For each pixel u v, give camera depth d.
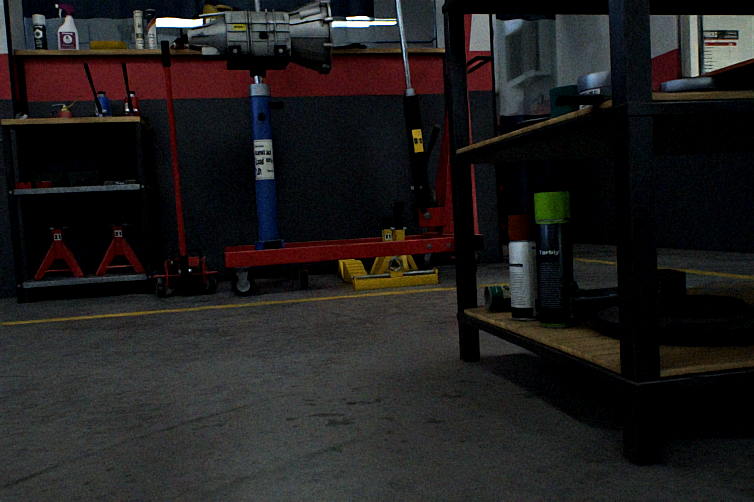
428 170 4.194
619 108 0.847
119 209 3.563
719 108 0.859
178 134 3.882
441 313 2.250
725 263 3.373
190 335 2.084
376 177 4.129
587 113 0.933
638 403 0.858
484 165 4.182
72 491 0.883
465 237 1.494
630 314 0.858
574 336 1.117
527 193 5.824
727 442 0.929
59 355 1.867
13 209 3.320
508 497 0.792
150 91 3.839
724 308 1.050
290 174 4.022
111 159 3.815
